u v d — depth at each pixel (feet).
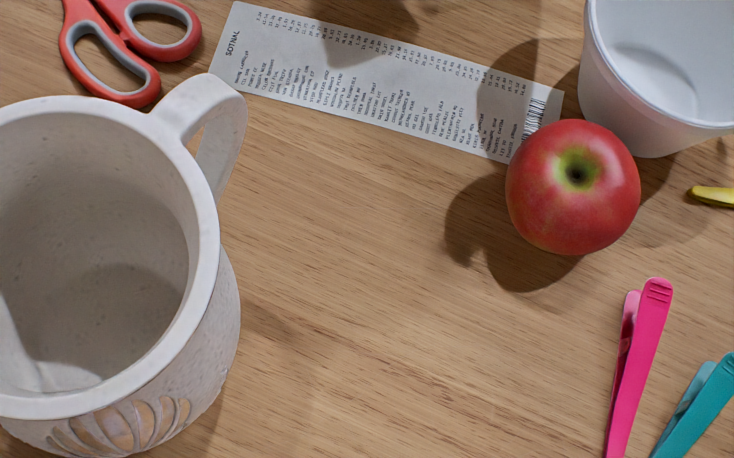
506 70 1.579
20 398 0.835
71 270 1.313
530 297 1.419
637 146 1.476
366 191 1.459
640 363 1.337
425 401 1.337
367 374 1.343
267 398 1.313
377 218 1.442
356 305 1.383
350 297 1.387
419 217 1.451
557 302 1.420
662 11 1.537
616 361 1.390
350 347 1.357
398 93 1.533
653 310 1.345
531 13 1.635
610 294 1.435
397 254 1.422
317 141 1.484
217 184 1.187
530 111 1.549
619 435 1.323
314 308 1.374
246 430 1.292
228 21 1.555
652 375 1.390
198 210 0.929
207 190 0.938
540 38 1.615
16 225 1.187
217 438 1.283
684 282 1.458
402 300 1.394
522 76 1.578
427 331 1.379
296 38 1.555
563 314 1.413
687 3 1.505
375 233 1.432
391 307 1.388
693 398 1.373
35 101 0.957
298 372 1.333
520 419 1.341
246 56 1.530
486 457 1.314
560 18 1.639
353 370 1.343
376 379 1.342
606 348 1.399
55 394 0.860
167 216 1.258
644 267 1.461
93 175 1.095
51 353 1.273
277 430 1.297
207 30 1.545
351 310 1.379
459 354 1.370
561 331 1.402
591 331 1.407
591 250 1.333
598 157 1.282
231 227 1.410
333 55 1.549
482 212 1.467
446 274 1.418
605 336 1.407
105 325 1.298
